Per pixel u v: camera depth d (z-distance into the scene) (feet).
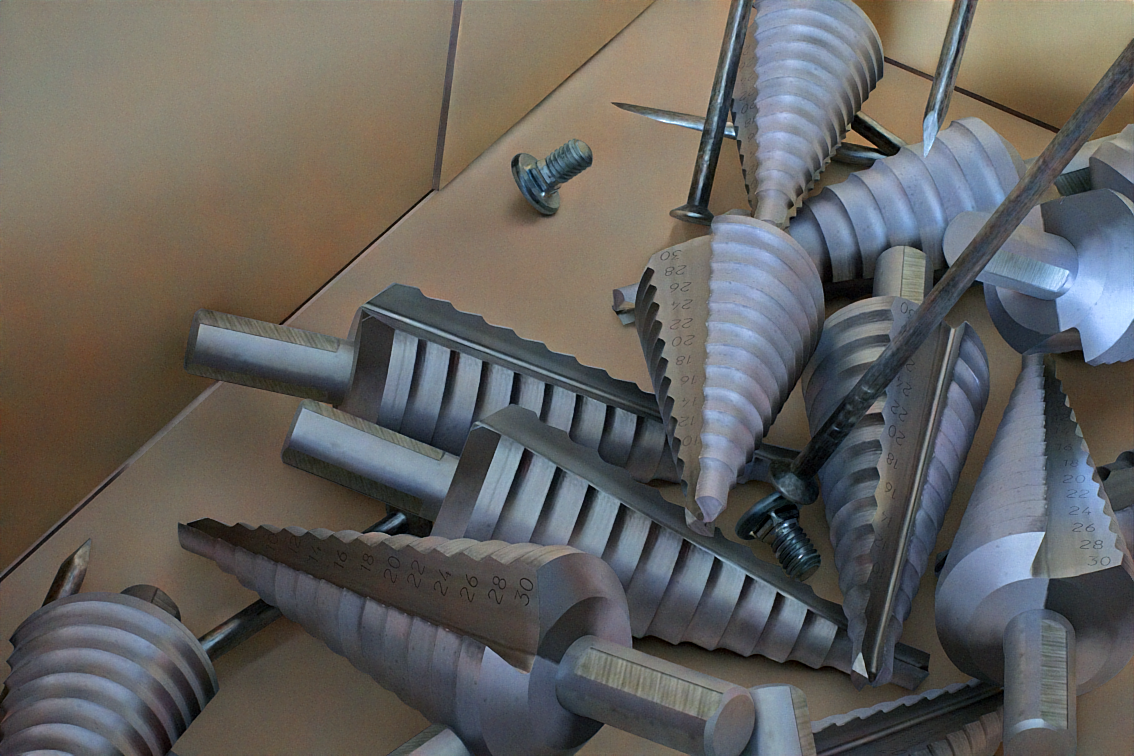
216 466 1.285
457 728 1.065
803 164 1.392
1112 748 1.215
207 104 1.200
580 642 1.057
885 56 1.660
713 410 1.164
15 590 1.201
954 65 1.424
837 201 1.421
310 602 1.130
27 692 1.001
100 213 1.152
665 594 1.192
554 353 1.292
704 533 1.118
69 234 1.134
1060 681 1.111
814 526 1.309
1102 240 1.275
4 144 1.055
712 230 1.386
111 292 1.191
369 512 1.274
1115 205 1.284
